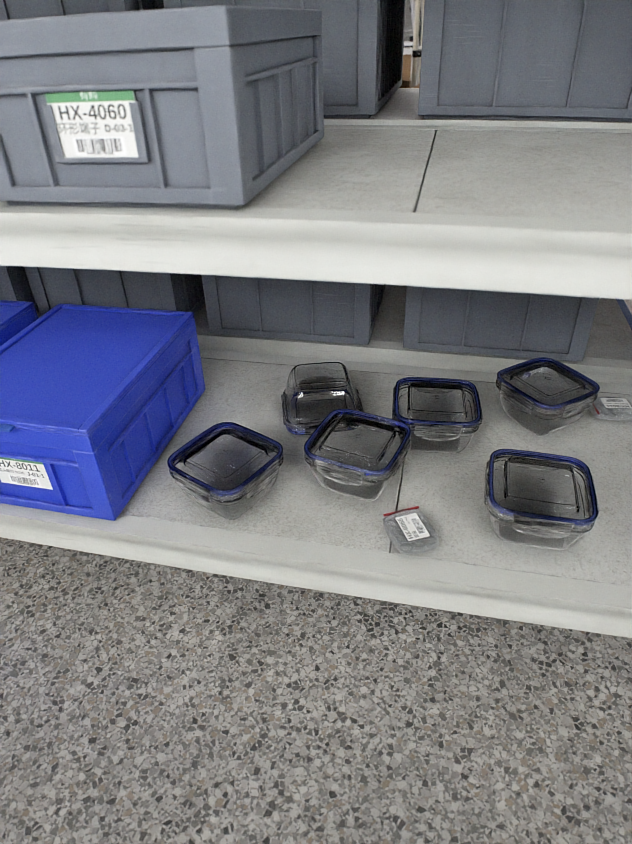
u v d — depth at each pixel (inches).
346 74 41.66
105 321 43.82
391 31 48.91
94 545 36.87
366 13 39.00
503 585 31.32
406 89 60.28
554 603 30.70
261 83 23.78
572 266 20.80
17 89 21.79
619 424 43.03
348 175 27.82
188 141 21.86
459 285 21.94
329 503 37.06
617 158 29.83
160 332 41.95
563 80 38.93
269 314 54.47
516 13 37.34
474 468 39.43
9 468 35.52
